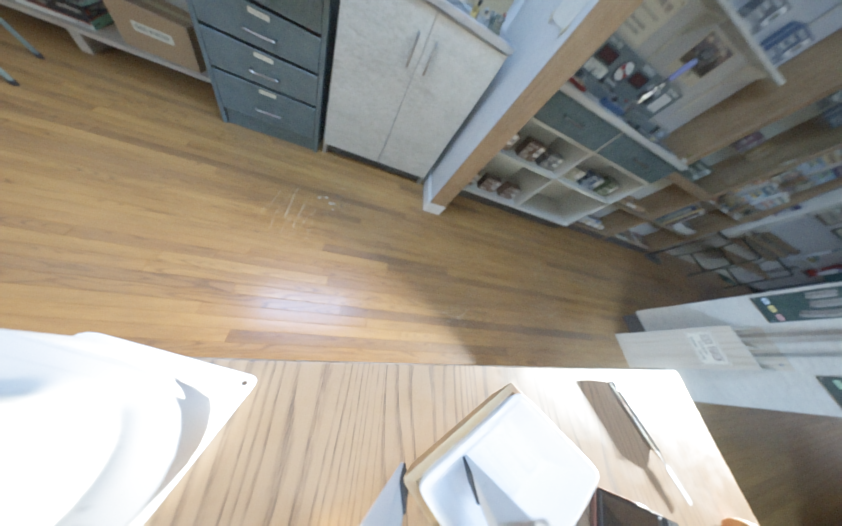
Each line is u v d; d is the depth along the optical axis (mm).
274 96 1118
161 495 144
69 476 84
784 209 2092
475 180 1727
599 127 1245
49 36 1083
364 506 183
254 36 912
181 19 1049
